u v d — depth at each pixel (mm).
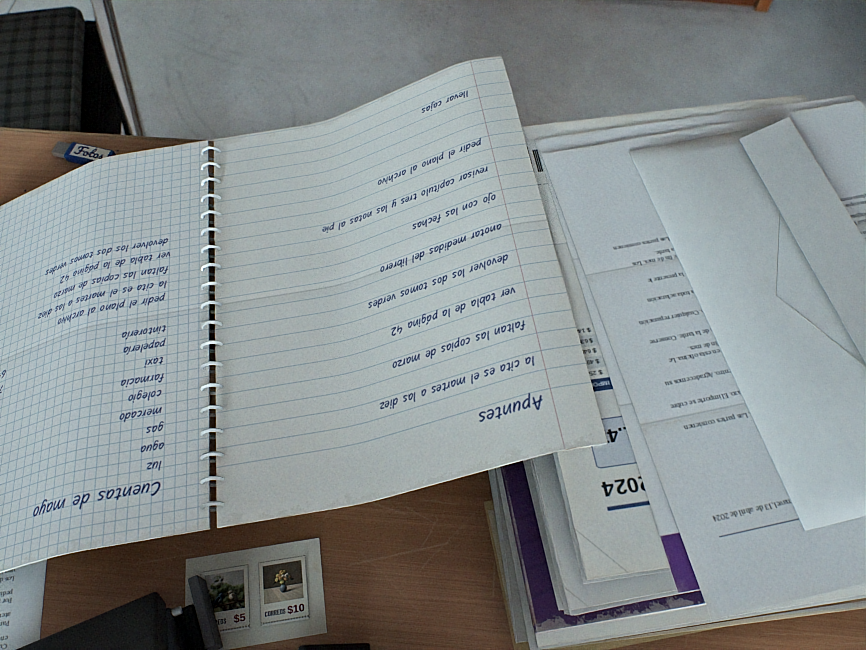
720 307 408
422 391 417
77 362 459
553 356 399
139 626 375
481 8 1781
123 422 435
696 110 487
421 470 398
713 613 336
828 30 1736
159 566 445
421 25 1754
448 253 448
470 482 468
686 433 378
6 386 476
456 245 448
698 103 1627
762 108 486
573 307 416
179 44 1728
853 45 1711
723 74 1669
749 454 372
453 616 430
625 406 386
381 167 498
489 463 385
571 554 374
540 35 1734
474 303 427
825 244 423
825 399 380
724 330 402
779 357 392
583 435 377
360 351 444
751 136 462
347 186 503
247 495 410
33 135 611
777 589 341
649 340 403
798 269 418
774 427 375
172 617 399
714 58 1694
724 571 345
